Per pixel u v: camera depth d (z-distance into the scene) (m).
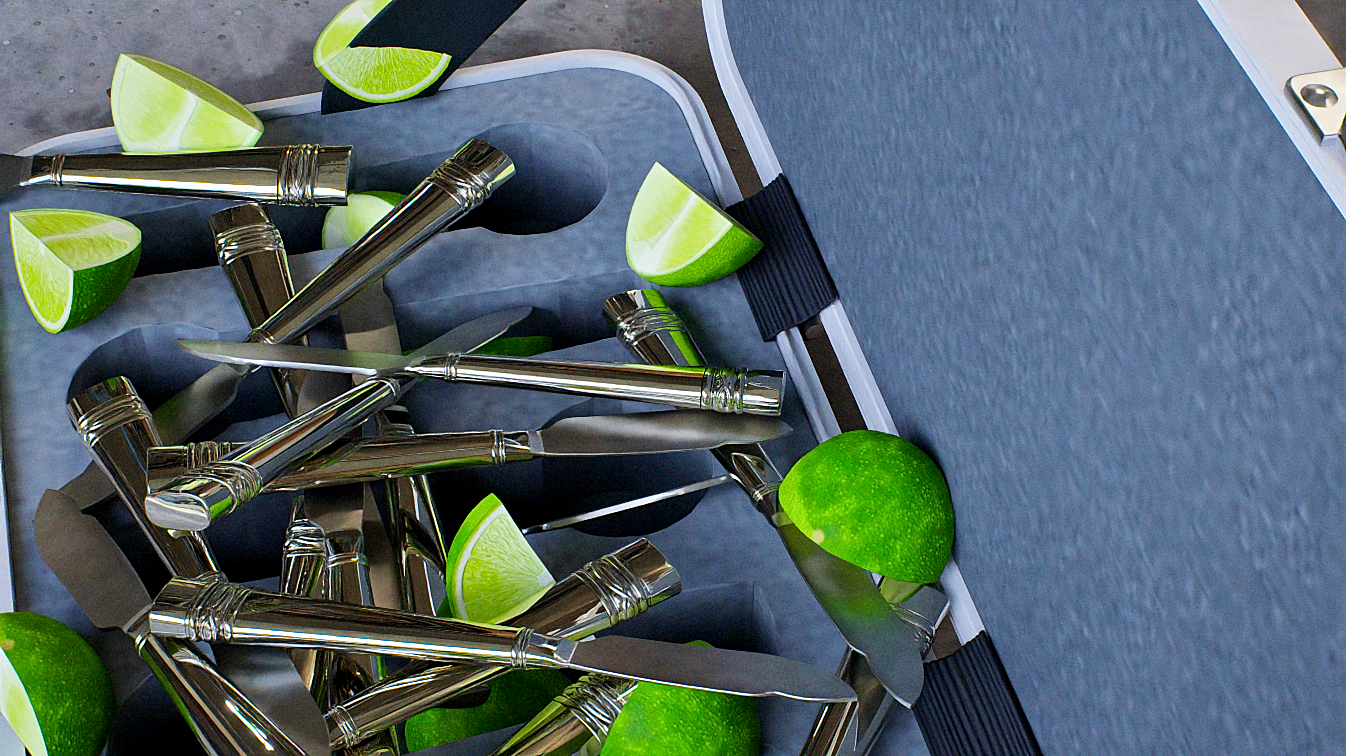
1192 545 0.461
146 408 0.647
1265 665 0.437
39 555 0.631
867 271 0.647
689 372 0.637
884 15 0.595
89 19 0.874
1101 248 0.481
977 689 0.589
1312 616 0.415
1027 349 0.533
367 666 0.575
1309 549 0.411
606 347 0.685
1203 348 0.440
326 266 0.708
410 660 0.593
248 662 0.568
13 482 0.649
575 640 0.575
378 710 0.553
